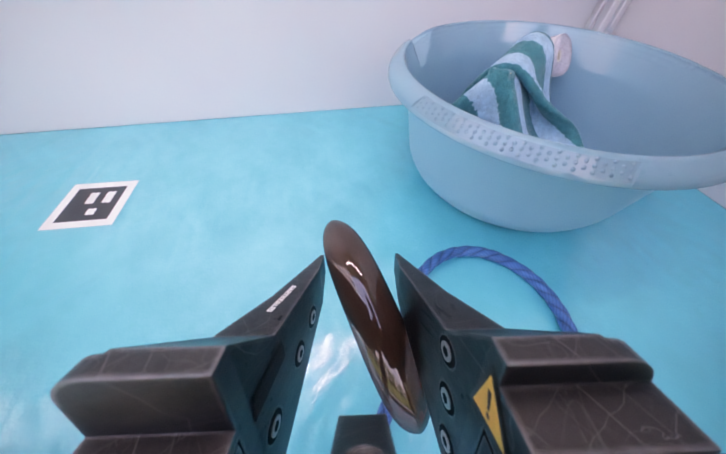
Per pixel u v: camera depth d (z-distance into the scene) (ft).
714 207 1.064
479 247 0.871
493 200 0.778
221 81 1.283
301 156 1.220
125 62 1.157
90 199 1.021
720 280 0.852
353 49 1.285
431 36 1.042
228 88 1.312
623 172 0.523
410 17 1.228
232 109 1.393
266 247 0.898
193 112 1.368
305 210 1.008
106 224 0.945
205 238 0.916
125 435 0.168
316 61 1.294
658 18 1.180
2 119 1.233
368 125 1.401
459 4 1.225
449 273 0.849
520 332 0.190
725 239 0.960
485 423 0.174
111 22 1.051
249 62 1.244
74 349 0.685
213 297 0.782
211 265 0.849
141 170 1.135
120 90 1.233
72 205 0.999
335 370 0.667
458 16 1.261
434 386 0.271
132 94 1.254
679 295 0.816
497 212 0.810
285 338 0.252
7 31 1.016
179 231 0.933
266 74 1.297
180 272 0.831
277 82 1.334
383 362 0.333
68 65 1.128
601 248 0.923
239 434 0.175
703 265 0.887
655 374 0.676
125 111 1.304
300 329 0.293
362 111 1.494
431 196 1.071
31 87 1.162
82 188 1.058
